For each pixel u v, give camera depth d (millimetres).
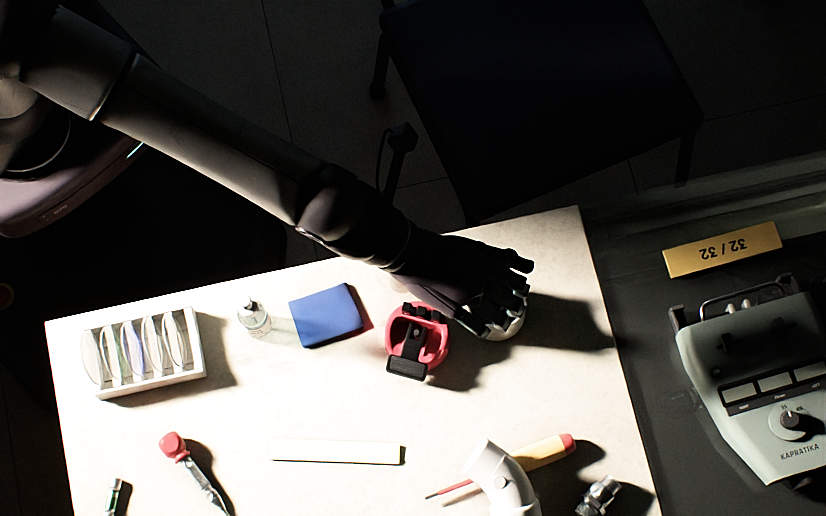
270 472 1727
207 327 1780
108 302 2468
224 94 2845
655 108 2332
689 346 1691
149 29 2891
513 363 1753
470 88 2354
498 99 2346
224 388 1757
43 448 2661
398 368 1724
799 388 1668
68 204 1847
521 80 2354
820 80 2808
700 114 2330
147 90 1405
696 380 1700
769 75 2815
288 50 2867
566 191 2763
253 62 2862
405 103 2826
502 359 1755
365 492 1716
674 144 2782
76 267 2488
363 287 1787
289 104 2834
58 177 1813
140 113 1408
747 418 1661
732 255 1772
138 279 2478
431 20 2390
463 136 2331
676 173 2570
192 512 1717
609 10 2383
